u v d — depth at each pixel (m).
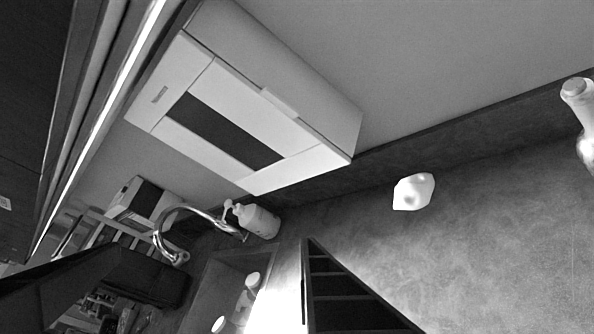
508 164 0.540
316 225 0.853
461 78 0.477
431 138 0.574
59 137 0.213
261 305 0.855
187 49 0.423
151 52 0.492
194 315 1.163
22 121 0.173
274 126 0.508
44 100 0.147
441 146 0.584
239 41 0.460
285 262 0.873
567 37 0.391
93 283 0.111
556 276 0.415
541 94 0.445
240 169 0.659
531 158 0.517
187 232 1.563
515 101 0.468
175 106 0.684
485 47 0.429
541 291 0.418
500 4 0.381
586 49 0.396
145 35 0.172
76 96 0.178
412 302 0.543
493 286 0.463
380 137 0.634
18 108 0.161
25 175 0.261
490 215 0.519
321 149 0.524
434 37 0.437
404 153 0.628
